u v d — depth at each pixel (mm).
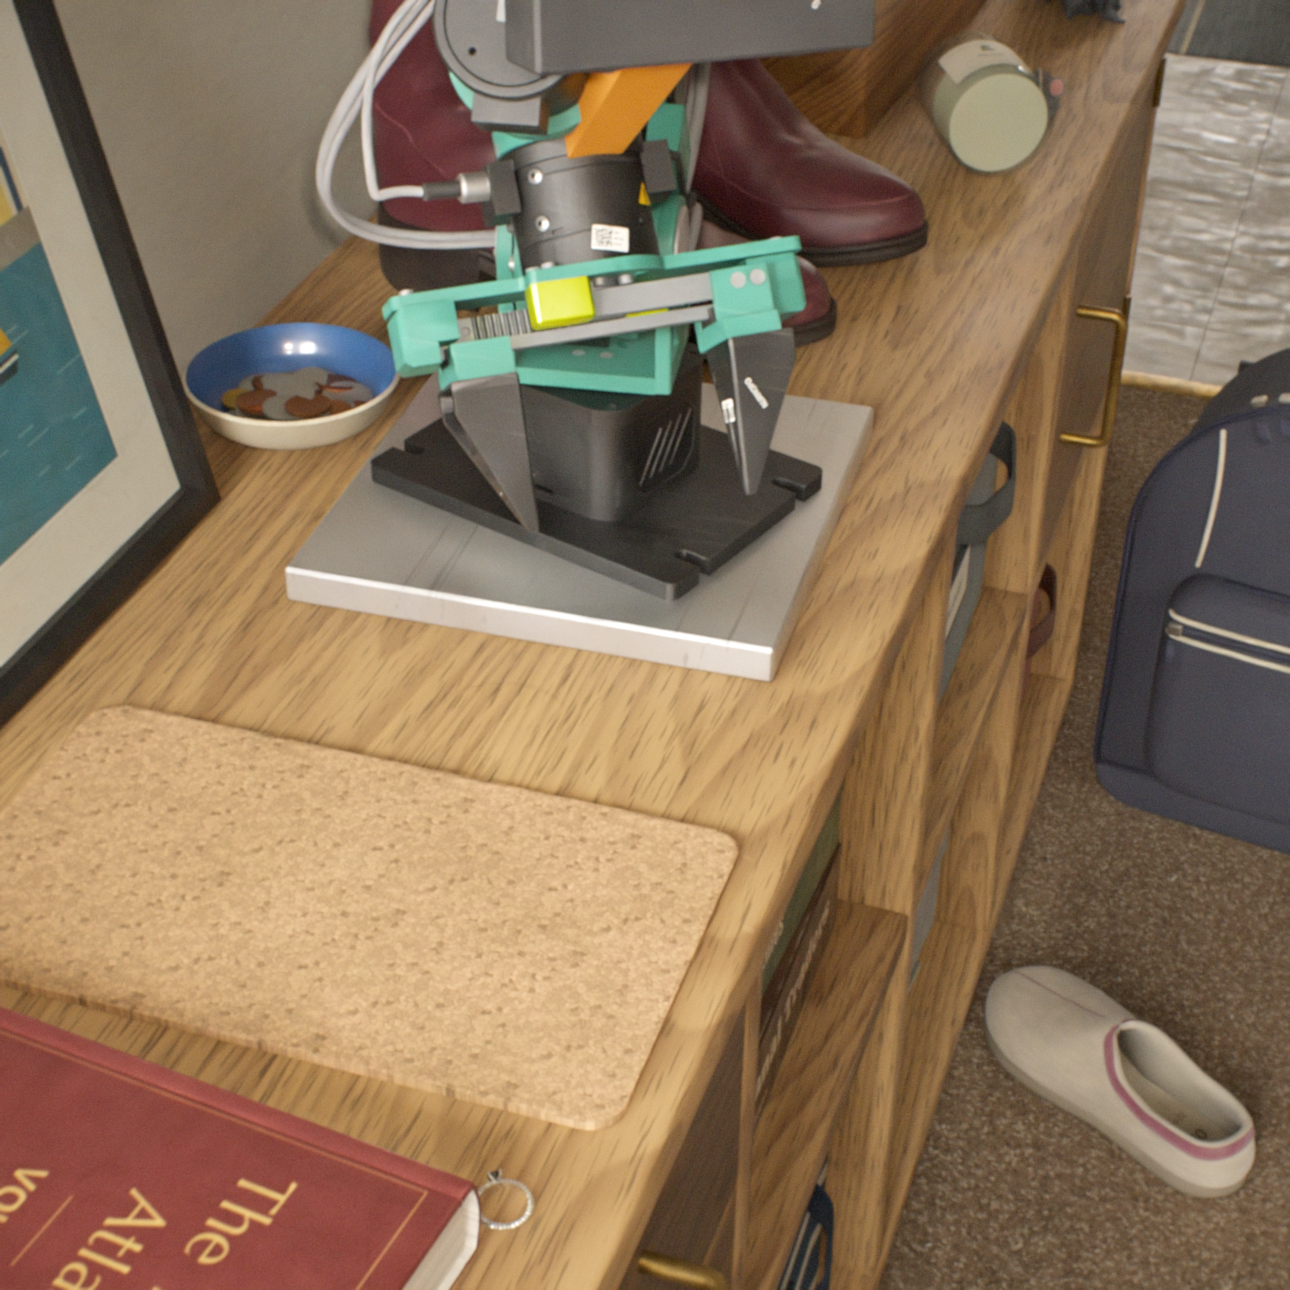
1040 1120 1853
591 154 869
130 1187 721
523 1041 816
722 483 1091
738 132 1345
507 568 1044
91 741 956
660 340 1024
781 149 1344
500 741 967
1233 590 1968
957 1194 1788
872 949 1354
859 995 1321
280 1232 707
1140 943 2028
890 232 1326
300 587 1045
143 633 1029
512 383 861
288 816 918
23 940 856
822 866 1277
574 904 877
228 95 1258
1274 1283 1720
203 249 1265
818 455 1132
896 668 1287
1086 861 2120
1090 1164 1815
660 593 1024
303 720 978
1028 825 2162
